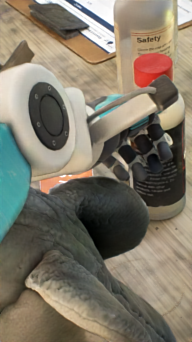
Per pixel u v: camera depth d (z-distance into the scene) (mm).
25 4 1173
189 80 1002
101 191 577
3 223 390
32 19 1138
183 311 729
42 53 1076
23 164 413
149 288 752
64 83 1018
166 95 447
